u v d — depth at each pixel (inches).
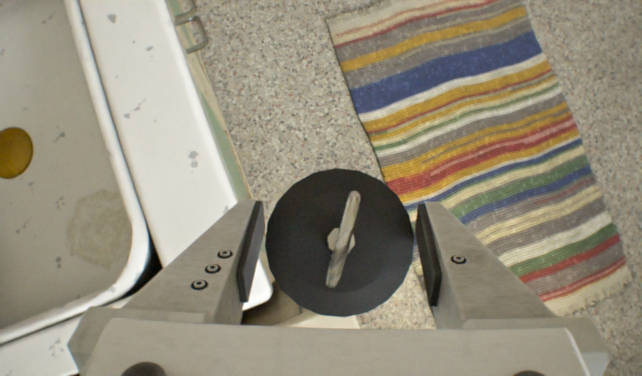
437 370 2.38
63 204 20.94
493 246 48.33
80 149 21.29
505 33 51.36
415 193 48.51
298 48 50.06
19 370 13.33
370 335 2.59
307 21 50.50
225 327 2.63
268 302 27.71
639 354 47.84
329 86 49.70
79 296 20.47
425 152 49.18
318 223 5.60
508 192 49.12
